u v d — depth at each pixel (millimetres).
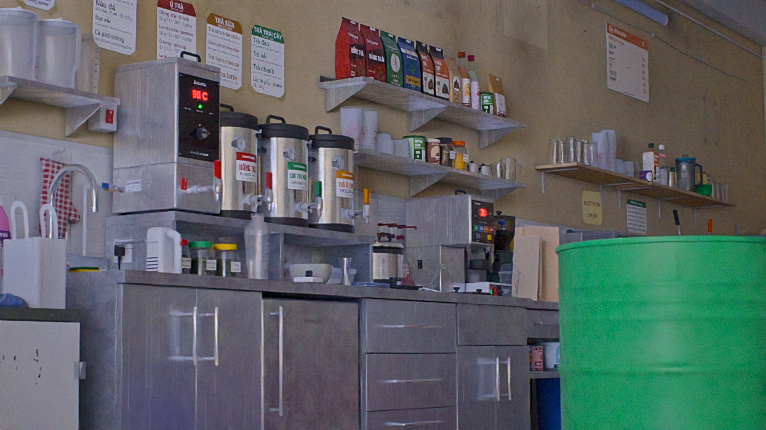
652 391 3202
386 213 6199
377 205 6143
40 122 4536
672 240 3215
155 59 5017
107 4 4824
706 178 9320
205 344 4097
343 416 4662
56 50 4615
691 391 3180
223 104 5014
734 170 10112
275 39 5614
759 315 3233
